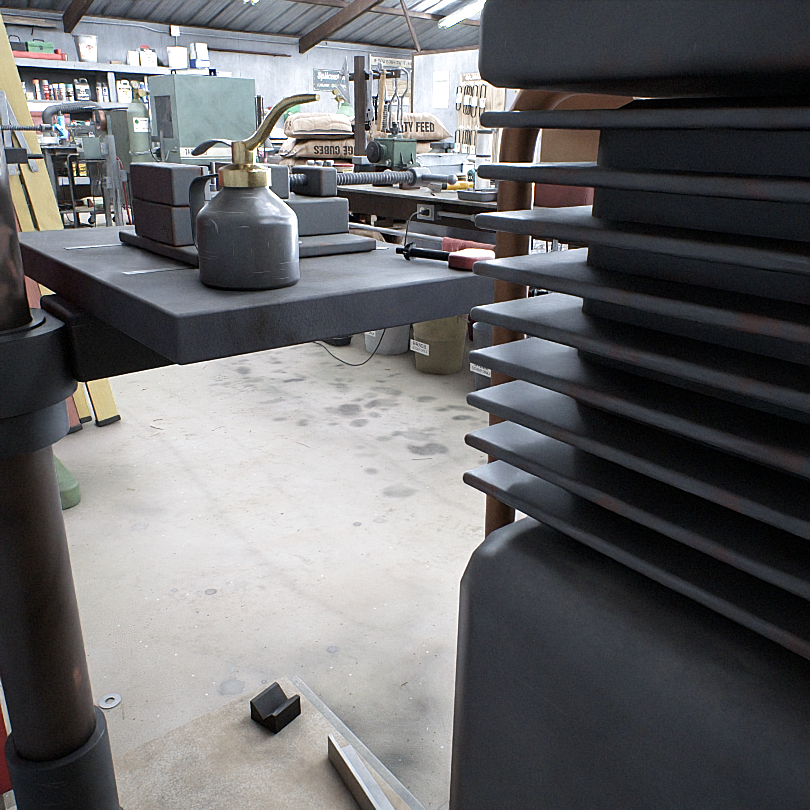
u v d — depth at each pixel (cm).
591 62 20.2
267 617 168.5
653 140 22.1
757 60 17.0
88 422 278.5
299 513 214.6
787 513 18.9
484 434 27.7
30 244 77.2
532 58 21.7
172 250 68.5
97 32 1008.6
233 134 650.0
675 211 22.1
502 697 26.1
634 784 22.0
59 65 938.9
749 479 20.7
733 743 19.4
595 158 281.1
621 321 24.3
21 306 63.4
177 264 67.1
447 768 129.2
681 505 22.6
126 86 997.6
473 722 27.7
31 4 951.7
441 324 329.9
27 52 915.1
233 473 239.0
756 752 19.0
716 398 22.2
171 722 138.2
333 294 56.3
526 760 25.7
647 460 21.8
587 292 22.1
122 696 144.4
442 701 144.4
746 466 21.5
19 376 60.9
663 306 20.2
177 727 124.7
